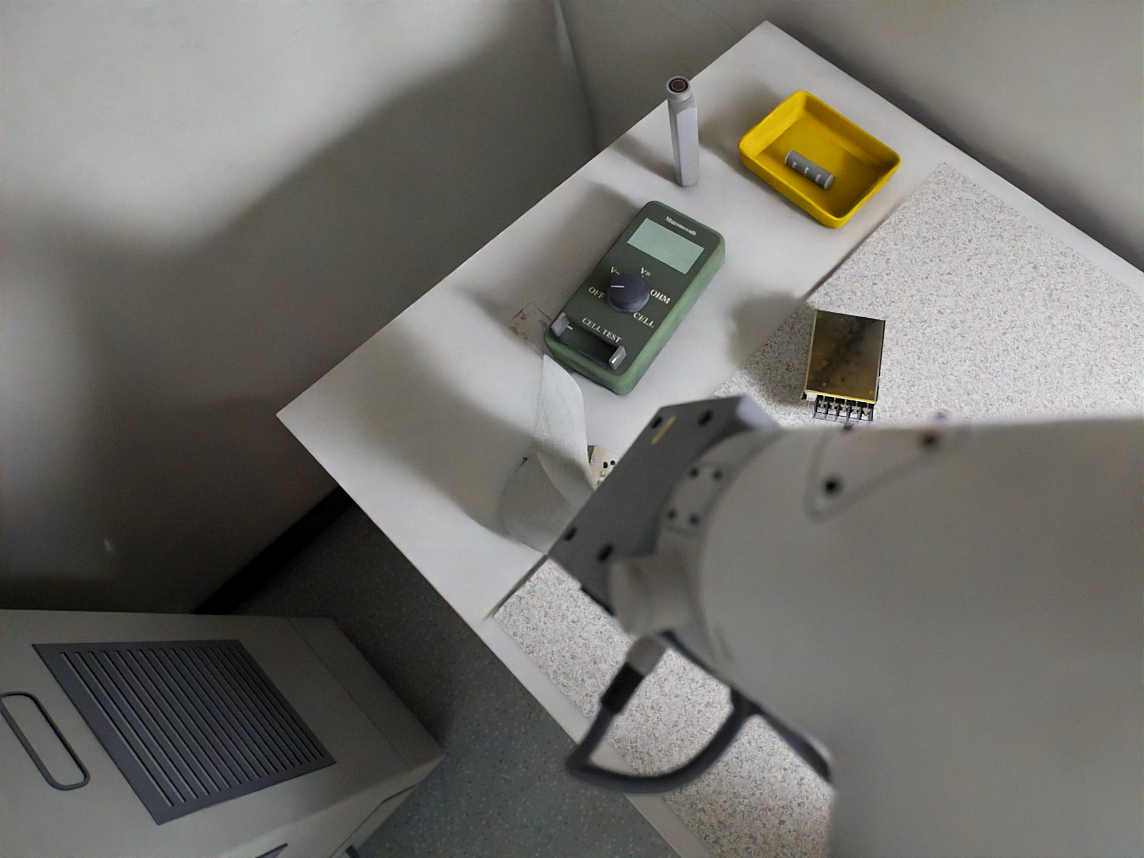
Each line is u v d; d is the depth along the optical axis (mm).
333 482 1291
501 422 501
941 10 533
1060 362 523
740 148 564
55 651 686
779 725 180
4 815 526
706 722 429
